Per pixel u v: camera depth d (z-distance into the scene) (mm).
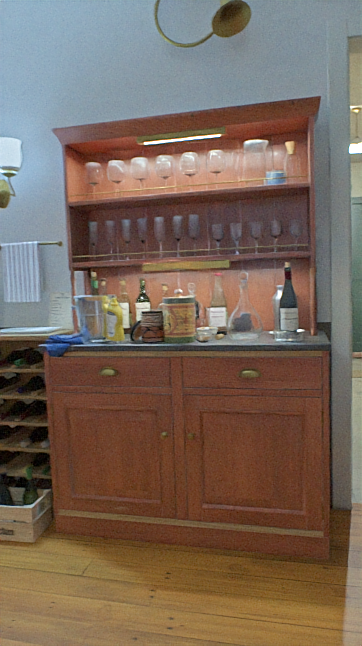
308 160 2164
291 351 1927
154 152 2424
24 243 2605
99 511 2204
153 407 2087
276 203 2308
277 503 2006
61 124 2561
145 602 1756
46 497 2333
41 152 2604
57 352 2114
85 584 1876
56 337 2270
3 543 2200
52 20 2515
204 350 1986
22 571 1976
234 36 2308
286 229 2309
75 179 2411
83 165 2505
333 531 2198
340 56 2191
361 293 6754
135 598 1781
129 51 2435
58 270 2649
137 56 2428
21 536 2207
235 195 2222
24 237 2678
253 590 1802
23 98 2598
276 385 1954
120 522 2188
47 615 1703
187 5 2345
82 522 2235
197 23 2342
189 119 2138
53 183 2605
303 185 2072
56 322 2633
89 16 2466
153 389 2082
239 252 2373
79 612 1714
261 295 2369
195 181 2390
